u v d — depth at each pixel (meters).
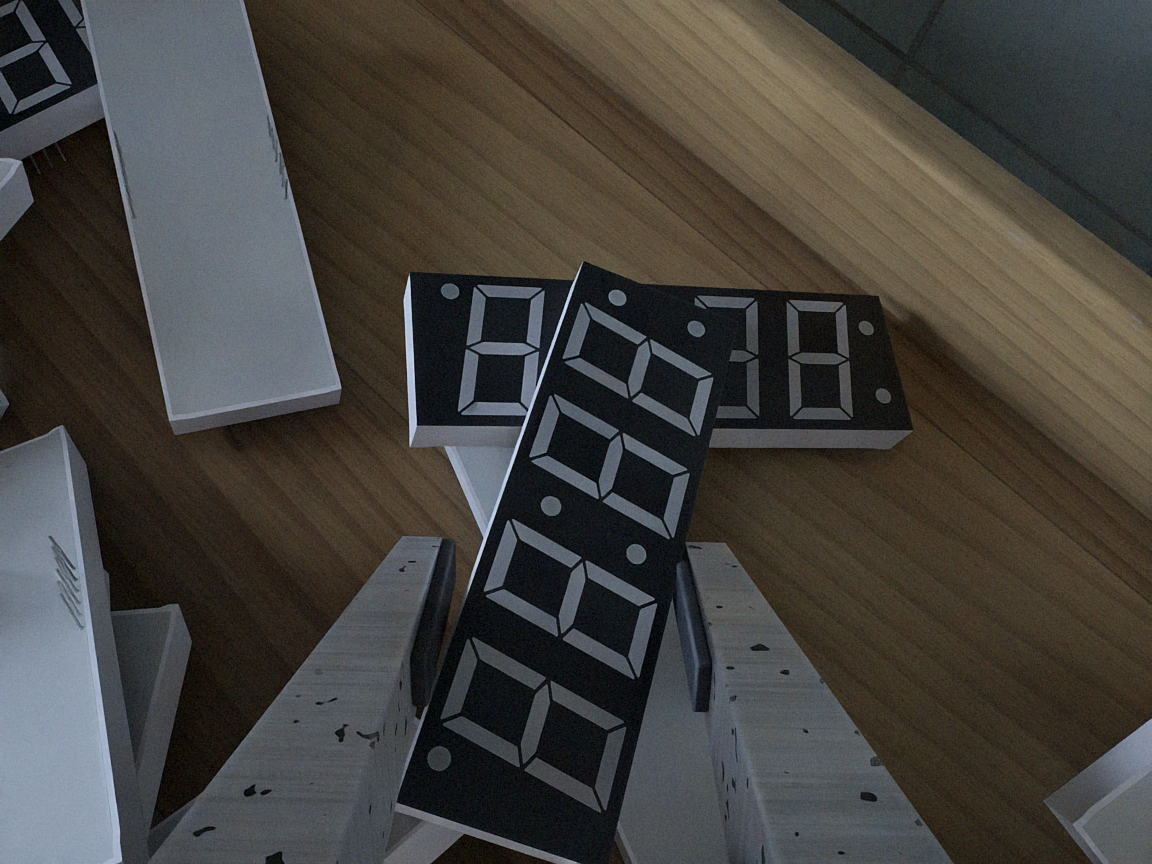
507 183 0.199
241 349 0.167
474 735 0.128
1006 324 0.176
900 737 0.163
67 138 0.193
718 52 0.182
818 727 0.103
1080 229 0.163
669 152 0.206
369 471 0.173
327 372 0.170
